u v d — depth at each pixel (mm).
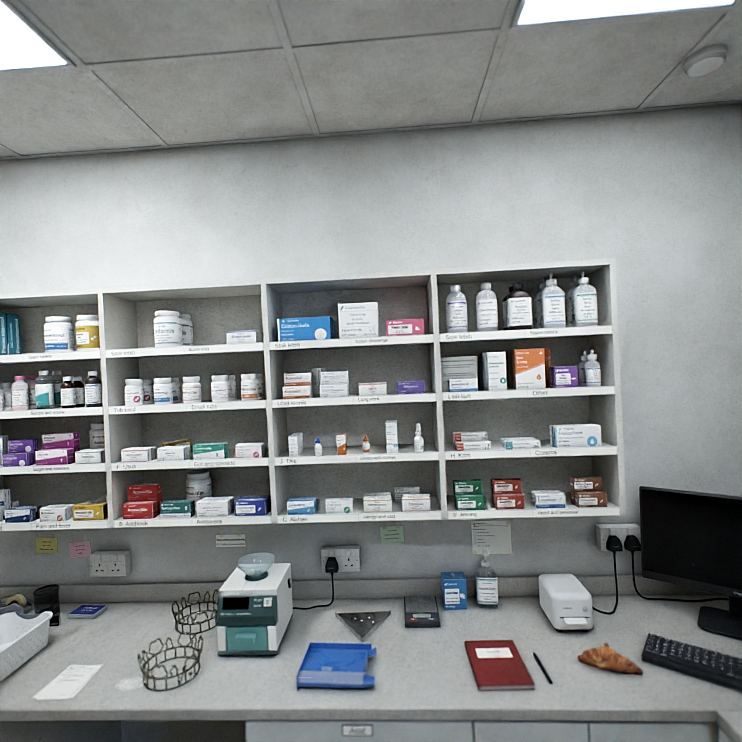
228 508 1670
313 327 1637
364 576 1840
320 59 1384
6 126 1674
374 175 1824
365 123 1754
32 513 1717
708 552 1566
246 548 1868
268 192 1850
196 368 1866
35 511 1731
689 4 1229
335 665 1385
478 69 1465
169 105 1584
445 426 1808
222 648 1485
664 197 1758
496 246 1797
